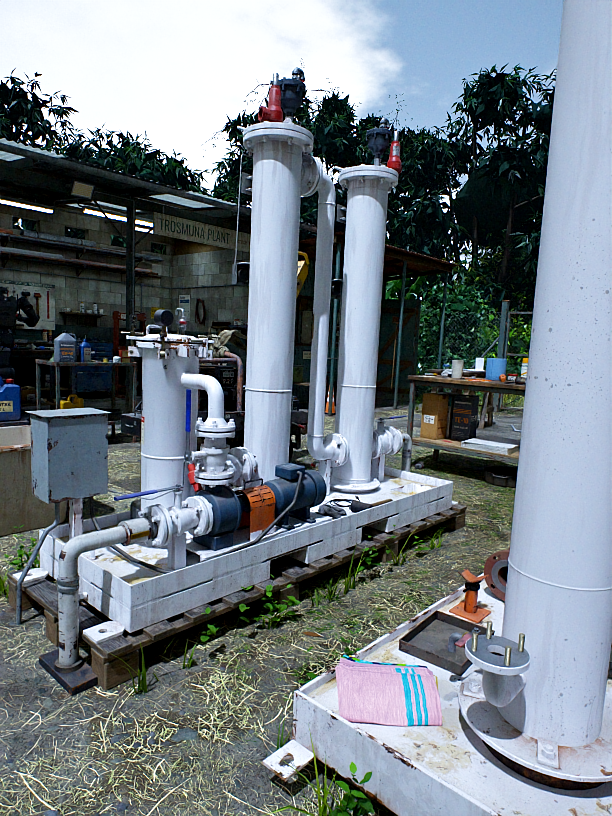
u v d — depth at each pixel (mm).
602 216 1081
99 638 1778
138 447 5514
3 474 2928
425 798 1192
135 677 1824
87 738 1541
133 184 6140
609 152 1066
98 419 2215
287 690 1793
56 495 2126
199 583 2040
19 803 1320
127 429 4163
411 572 2759
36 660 1892
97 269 9372
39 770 1421
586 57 1081
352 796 1247
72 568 1762
